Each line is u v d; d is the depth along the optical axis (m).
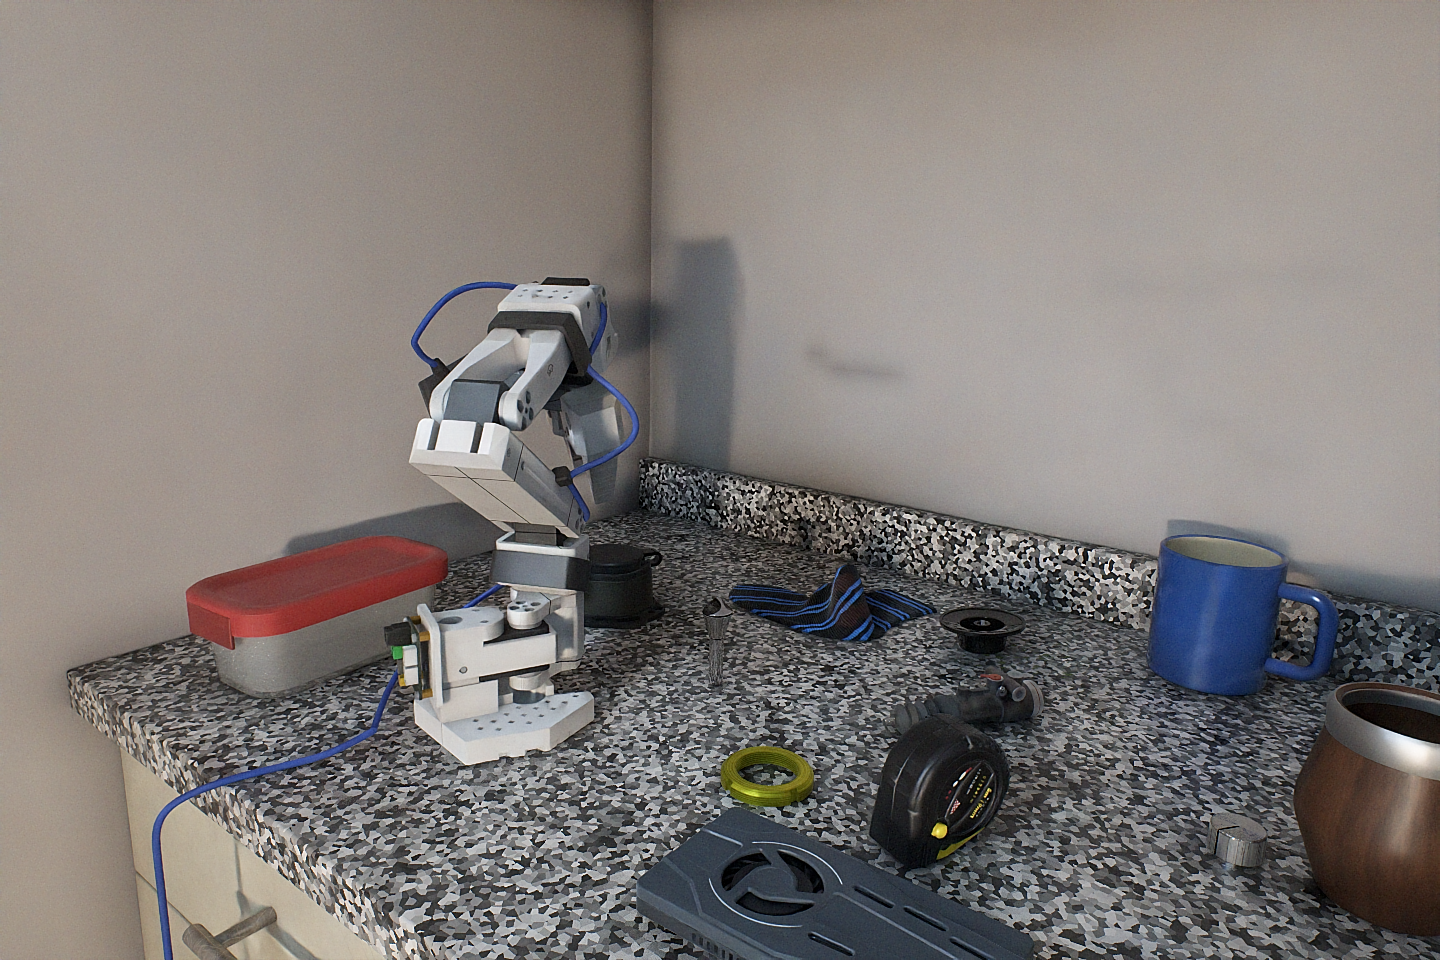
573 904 0.437
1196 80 0.708
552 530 0.595
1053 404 0.813
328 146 0.755
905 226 0.870
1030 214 0.799
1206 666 0.660
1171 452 0.761
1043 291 0.802
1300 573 0.719
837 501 0.939
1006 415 0.840
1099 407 0.789
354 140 0.771
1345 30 0.650
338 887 0.460
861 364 0.922
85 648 0.676
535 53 0.898
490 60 0.860
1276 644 0.717
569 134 0.946
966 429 0.866
